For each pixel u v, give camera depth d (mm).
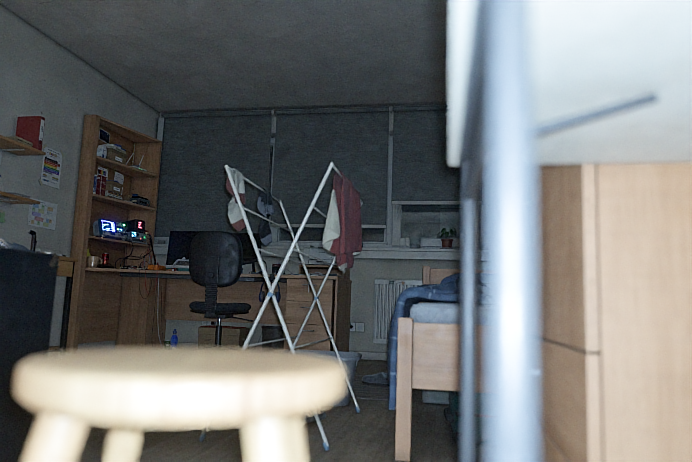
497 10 287
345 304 4905
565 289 934
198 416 386
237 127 5715
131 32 4147
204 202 5660
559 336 979
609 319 789
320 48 4296
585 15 391
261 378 413
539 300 1190
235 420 400
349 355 3000
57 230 4396
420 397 3105
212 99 5471
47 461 414
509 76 279
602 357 784
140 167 5387
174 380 388
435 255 5155
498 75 282
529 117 278
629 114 581
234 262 4232
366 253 5274
